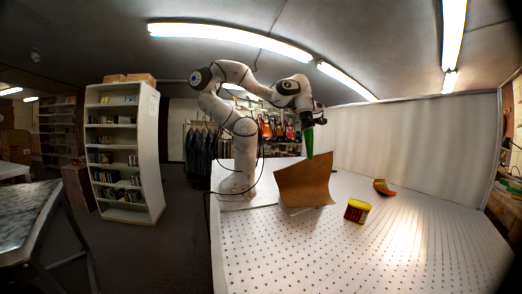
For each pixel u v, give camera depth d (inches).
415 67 24.41
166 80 72.70
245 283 6.46
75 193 22.35
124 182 34.95
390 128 24.57
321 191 22.28
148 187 38.63
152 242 28.77
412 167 17.72
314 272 7.06
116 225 28.25
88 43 18.35
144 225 35.08
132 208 38.23
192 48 43.53
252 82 20.84
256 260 9.04
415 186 16.03
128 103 30.64
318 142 57.39
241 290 5.79
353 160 38.07
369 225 11.29
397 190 18.59
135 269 16.62
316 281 6.06
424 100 14.16
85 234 16.45
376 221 11.57
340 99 99.03
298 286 5.91
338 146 45.59
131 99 34.95
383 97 66.66
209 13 25.71
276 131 99.01
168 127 126.29
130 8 15.42
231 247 10.59
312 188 22.75
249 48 46.27
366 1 13.32
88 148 25.69
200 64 59.16
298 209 18.54
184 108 130.41
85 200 24.81
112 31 19.82
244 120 17.93
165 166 118.31
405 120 20.01
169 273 20.03
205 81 17.68
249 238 12.23
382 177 26.28
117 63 38.73
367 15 16.99
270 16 27.44
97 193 27.40
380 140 28.10
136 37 27.54
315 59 48.14
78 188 23.28
